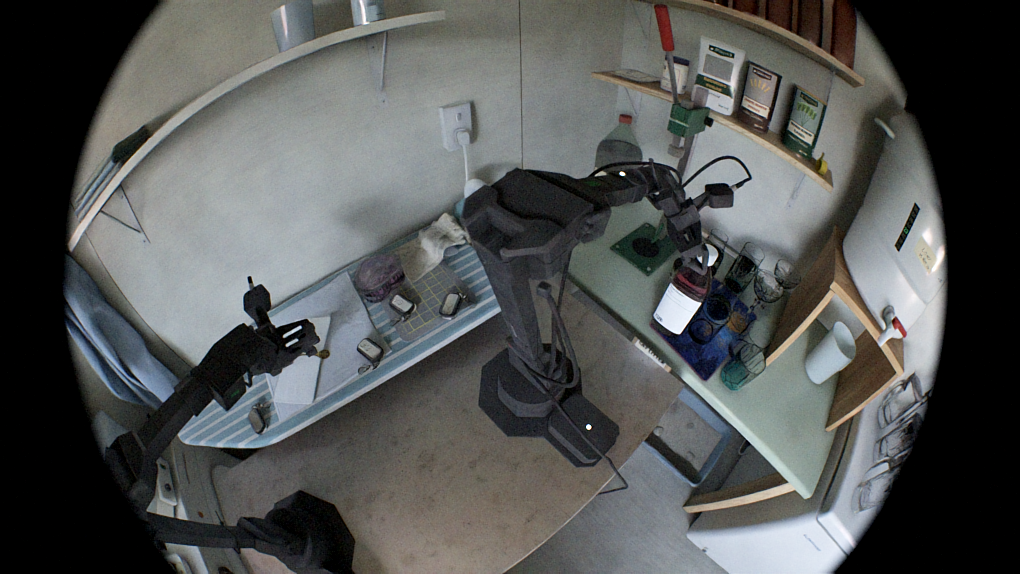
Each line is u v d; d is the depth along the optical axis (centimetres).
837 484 24.6
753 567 43.7
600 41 77.1
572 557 84.1
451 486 46.2
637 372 59.9
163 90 20.0
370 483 45.6
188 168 34.1
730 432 102.7
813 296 46.7
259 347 31.6
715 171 81.9
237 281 54.8
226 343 27.7
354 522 39.8
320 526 35.8
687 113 53.6
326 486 44.0
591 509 98.0
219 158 38.7
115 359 22.3
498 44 61.7
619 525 91.5
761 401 52.6
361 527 39.3
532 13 59.8
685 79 66.6
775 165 62.4
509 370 53.5
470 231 25.4
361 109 53.8
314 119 48.6
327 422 53.5
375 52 47.2
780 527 34.7
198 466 45.4
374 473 47.1
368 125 57.1
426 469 48.3
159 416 14.5
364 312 61.6
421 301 63.0
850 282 35.2
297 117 46.0
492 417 54.5
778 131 56.3
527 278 27.2
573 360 29.9
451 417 55.5
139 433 10.5
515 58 66.9
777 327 65.7
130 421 32.2
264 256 57.2
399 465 48.6
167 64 17.3
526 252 22.0
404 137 64.2
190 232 40.6
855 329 50.2
